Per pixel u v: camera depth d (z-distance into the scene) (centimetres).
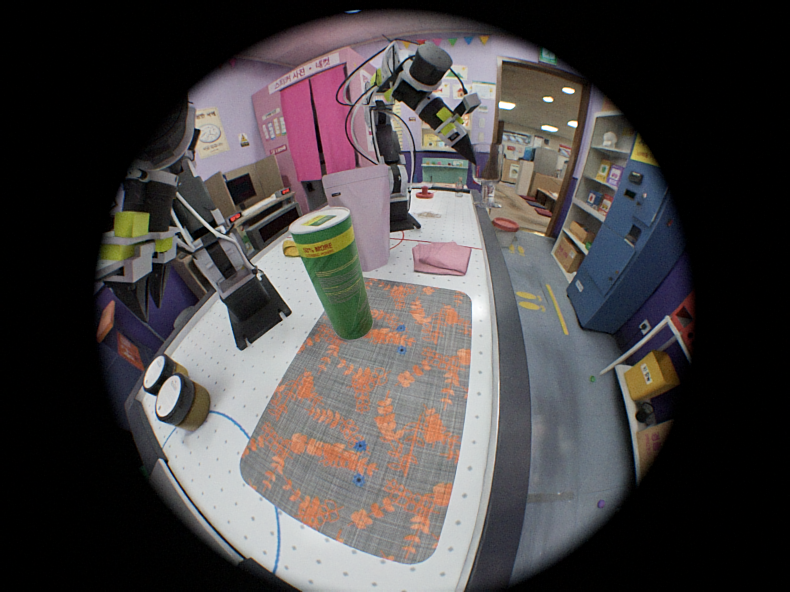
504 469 13.2
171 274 96.8
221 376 23.8
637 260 55.1
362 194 30.4
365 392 22.4
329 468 16.0
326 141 136.3
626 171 48.3
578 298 113.5
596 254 90.7
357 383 23.3
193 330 31.6
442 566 8.1
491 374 22.8
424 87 18.5
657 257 45.8
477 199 72.6
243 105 95.2
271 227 52.5
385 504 13.4
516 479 12.2
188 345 28.4
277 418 19.8
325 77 85.9
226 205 116.6
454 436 17.9
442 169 202.6
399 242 48.8
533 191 374.9
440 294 33.7
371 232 35.3
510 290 30.6
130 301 7.7
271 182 159.0
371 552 9.6
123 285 6.4
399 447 17.7
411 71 16.4
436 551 9.4
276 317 31.1
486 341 26.4
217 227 21.8
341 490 14.4
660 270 48.1
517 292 139.7
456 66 101.6
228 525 8.9
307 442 18.0
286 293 37.4
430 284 36.1
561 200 174.3
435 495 13.7
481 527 9.7
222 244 21.5
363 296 24.1
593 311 94.0
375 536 10.9
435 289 34.7
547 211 298.2
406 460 16.6
